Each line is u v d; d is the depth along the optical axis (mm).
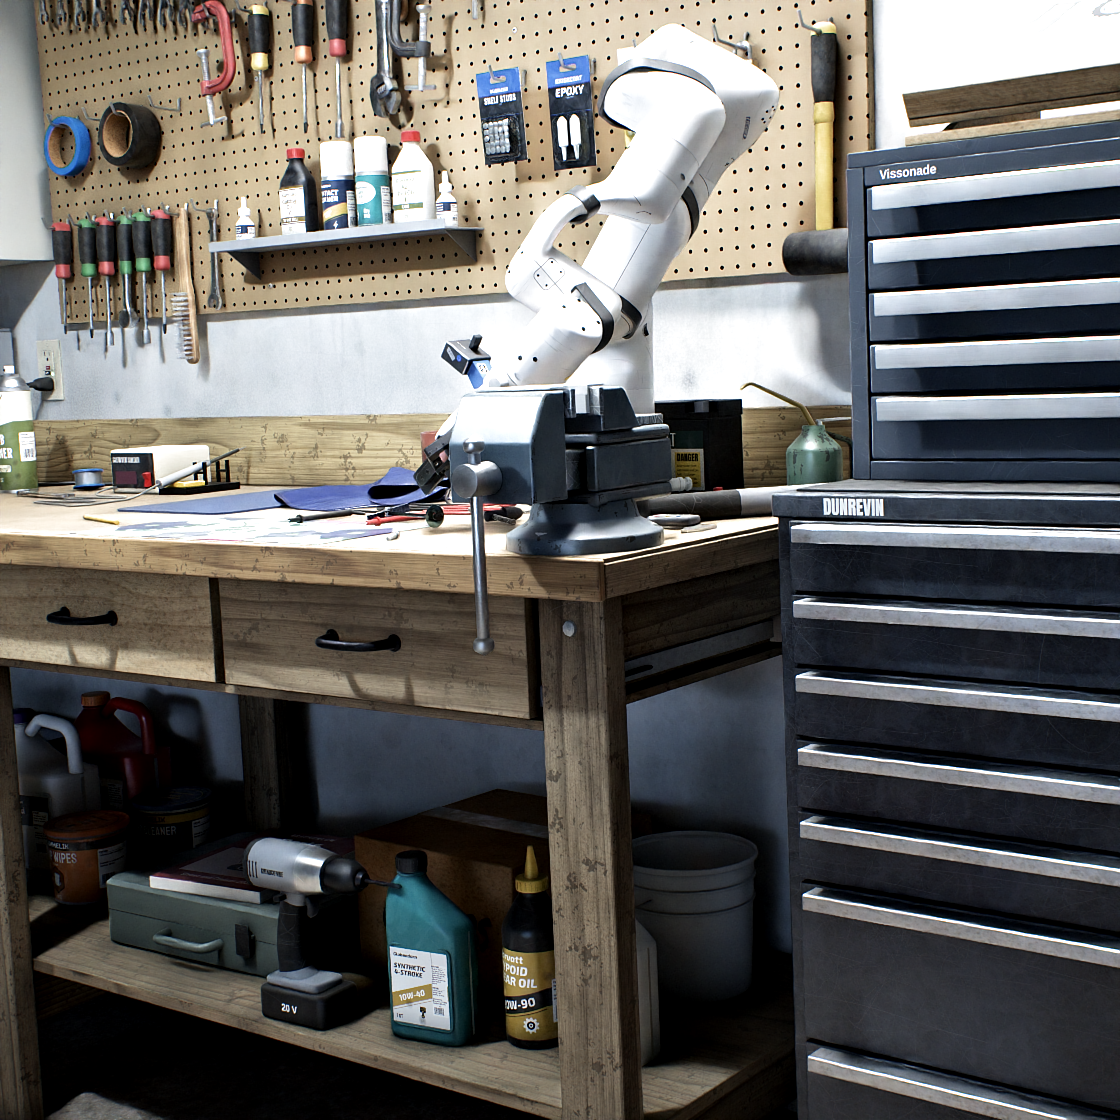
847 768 1838
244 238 2910
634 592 1936
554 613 1886
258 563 2054
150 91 3090
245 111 2953
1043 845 1750
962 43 2200
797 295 2383
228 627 2193
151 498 2861
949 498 1768
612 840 1876
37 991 2655
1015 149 1819
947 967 1829
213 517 2436
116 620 2324
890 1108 1892
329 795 3063
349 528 2188
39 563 2311
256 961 2485
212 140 3010
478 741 2836
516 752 2789
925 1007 1851
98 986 2529
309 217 2816
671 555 1855
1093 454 1807
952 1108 1846
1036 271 1820
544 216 2029
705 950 2300
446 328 2771
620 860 1888
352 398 2914
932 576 1785
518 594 1819
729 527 2006
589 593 1763
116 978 2516
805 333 2383
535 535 1827
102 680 3412
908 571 1801
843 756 1840
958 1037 1832
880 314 1896
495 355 2717
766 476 2424
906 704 1821
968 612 1735
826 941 1915
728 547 1944
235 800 3216
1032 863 1725
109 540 2217
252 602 2161
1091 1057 1745
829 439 2231
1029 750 1744
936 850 1787
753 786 2523
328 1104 2647
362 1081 2724
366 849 2455
